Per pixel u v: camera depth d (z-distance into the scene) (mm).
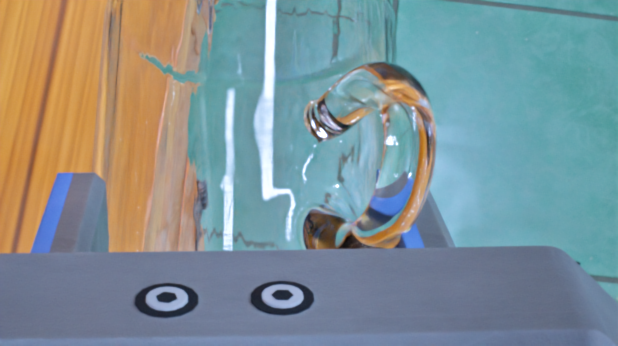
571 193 1363
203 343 157
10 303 163
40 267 172
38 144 392
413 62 1412
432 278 171
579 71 1417
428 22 1431
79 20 408
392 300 166
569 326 161
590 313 165
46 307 163
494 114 1393
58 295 165
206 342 157
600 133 1390
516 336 160
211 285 169
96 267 172
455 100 1397
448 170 1366
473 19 1435
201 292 167
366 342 158
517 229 1345
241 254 176
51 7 409
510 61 1417
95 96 398
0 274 170
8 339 156
